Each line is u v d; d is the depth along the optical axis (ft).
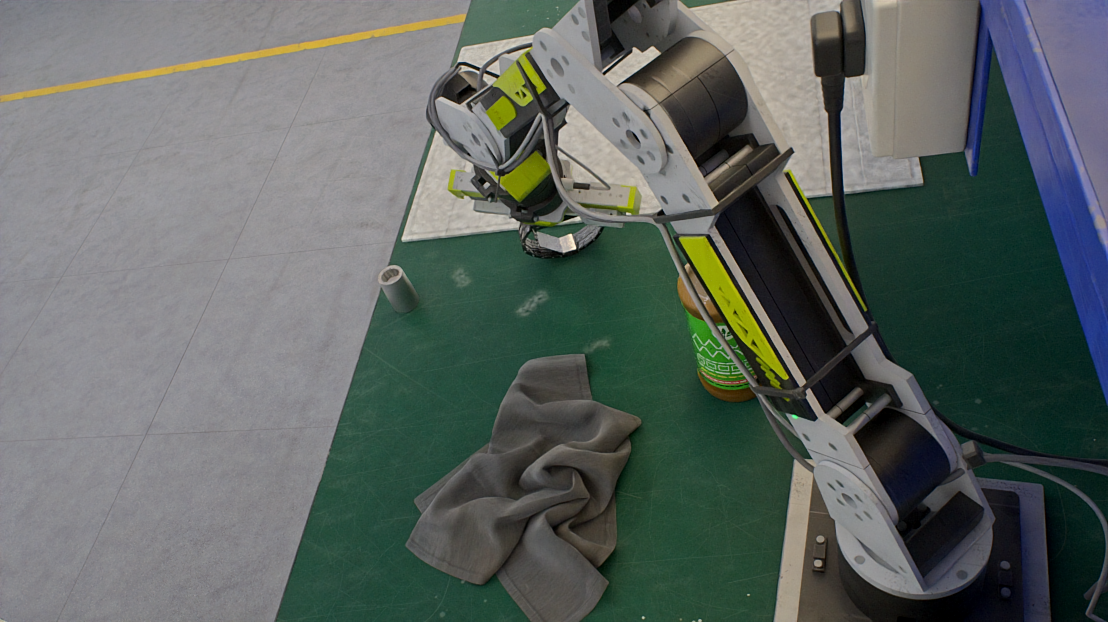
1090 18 0.942
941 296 2.659
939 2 1.188
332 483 2.823
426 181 3.668
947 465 1.782
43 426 7.329
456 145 2.418
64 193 9.606
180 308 7.833
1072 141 0.792
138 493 6.584
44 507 6.748
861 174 3.041
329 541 2.687
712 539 2.367
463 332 3.088
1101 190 0.799
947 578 1.834
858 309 1.740
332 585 2.588
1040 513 2.136
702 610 2.255
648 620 2.275
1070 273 0.808
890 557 1.830
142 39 11.546
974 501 1.850
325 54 10.030
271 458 6.455
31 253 9.027
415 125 8.665
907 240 2.826
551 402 2.681
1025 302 2.571
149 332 7.736
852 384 1.876
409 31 9.853
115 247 8.701
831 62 1.400
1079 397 2.348
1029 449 2.295
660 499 2.481
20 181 10.023
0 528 6.732
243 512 6.210
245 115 9.645
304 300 7.462
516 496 2.596
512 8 4.388
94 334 7.922
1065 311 2.519
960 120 1.326
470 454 2.751
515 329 3.032
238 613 5.704
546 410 2.657
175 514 6.363
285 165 8.825
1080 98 0.875
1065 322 2.497
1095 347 0.753
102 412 7.247
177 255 8.346
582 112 1.683
